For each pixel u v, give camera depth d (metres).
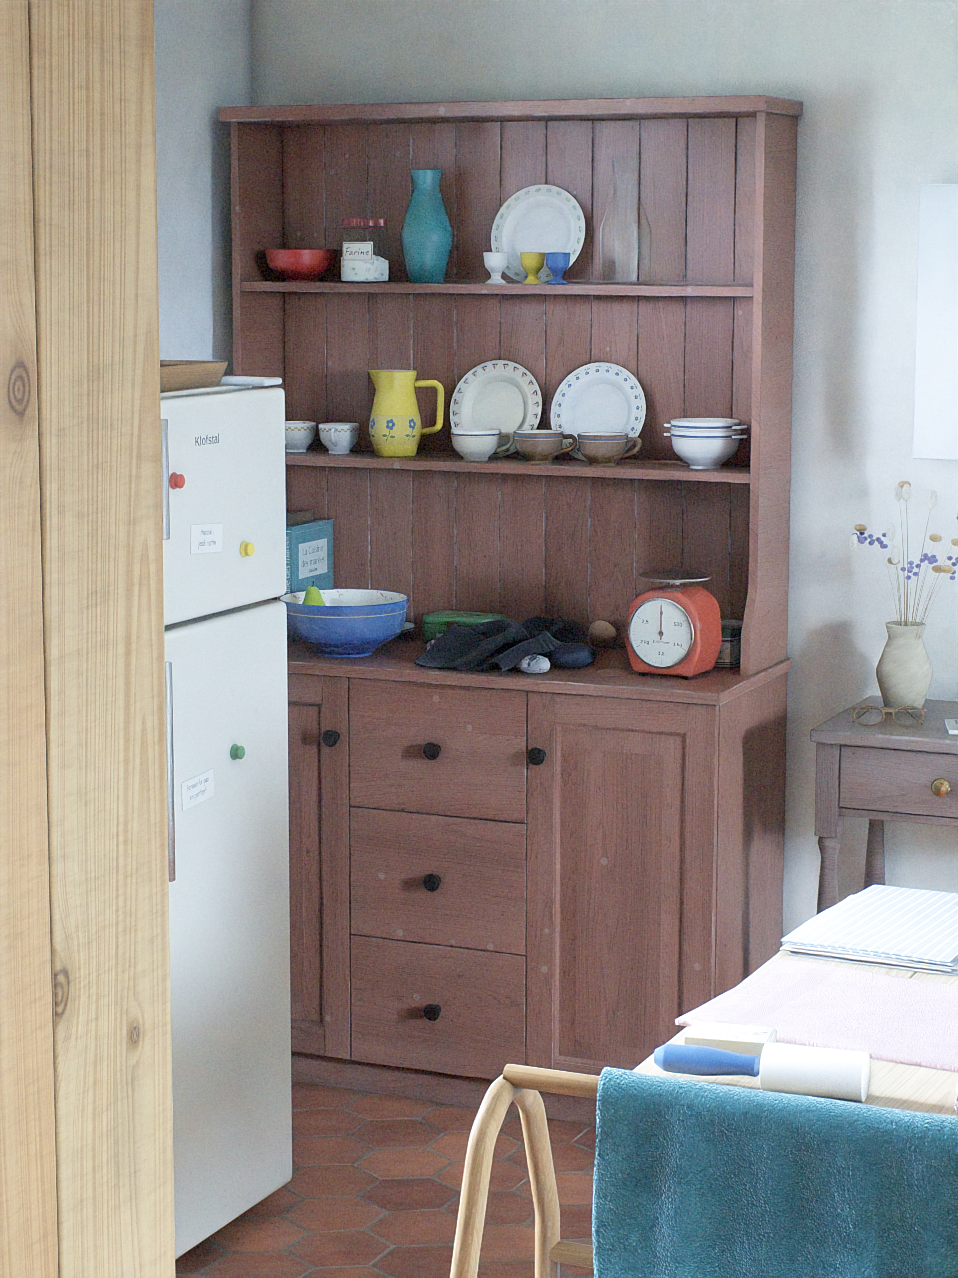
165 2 5.145
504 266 5.121
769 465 4.976
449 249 5.222
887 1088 2.805
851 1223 2.399
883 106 4.944
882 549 5.063
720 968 4.893
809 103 5.001
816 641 5.143
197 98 5.280
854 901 3.514
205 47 5.296
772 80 5.024
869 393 5.031
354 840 5.122
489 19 5.242
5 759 1.247
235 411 4.255
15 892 1.262
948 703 5.003
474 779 4.997
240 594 4.308
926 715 4.877
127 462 1.338
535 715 4.927
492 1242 4.442
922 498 5.018
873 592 5.082
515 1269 4.326
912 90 4.918
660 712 4.823
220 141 5.374
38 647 1.269
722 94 5.068
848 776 4.743
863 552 5.080
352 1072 5.233
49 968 1.296
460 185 5.286
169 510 3.967
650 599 4.905
